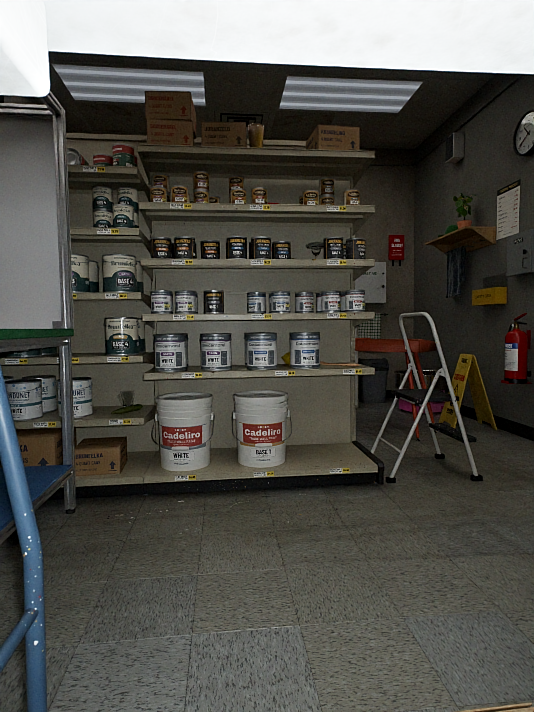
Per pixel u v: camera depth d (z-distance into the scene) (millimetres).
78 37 97
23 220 2058
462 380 3695
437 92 3970
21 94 86
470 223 3912
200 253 2704
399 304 5281
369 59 106
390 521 1969
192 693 1062
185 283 2704
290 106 4170
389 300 5266
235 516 2038
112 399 2694
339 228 2783
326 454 2584
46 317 2089
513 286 3493
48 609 1387
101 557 1693
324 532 1870
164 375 2305
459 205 3936
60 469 2011
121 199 2376
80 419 2282
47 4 88
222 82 3756
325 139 2353
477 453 2997
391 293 5264
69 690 1078
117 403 2698
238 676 1110
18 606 1405
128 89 3851
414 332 5287
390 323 5282
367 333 5176
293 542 1786
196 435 2323
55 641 1246
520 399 3435
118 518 2036
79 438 2686
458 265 4102
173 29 95
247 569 1593
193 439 2316
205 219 2620
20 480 619
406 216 5235
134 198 2394
